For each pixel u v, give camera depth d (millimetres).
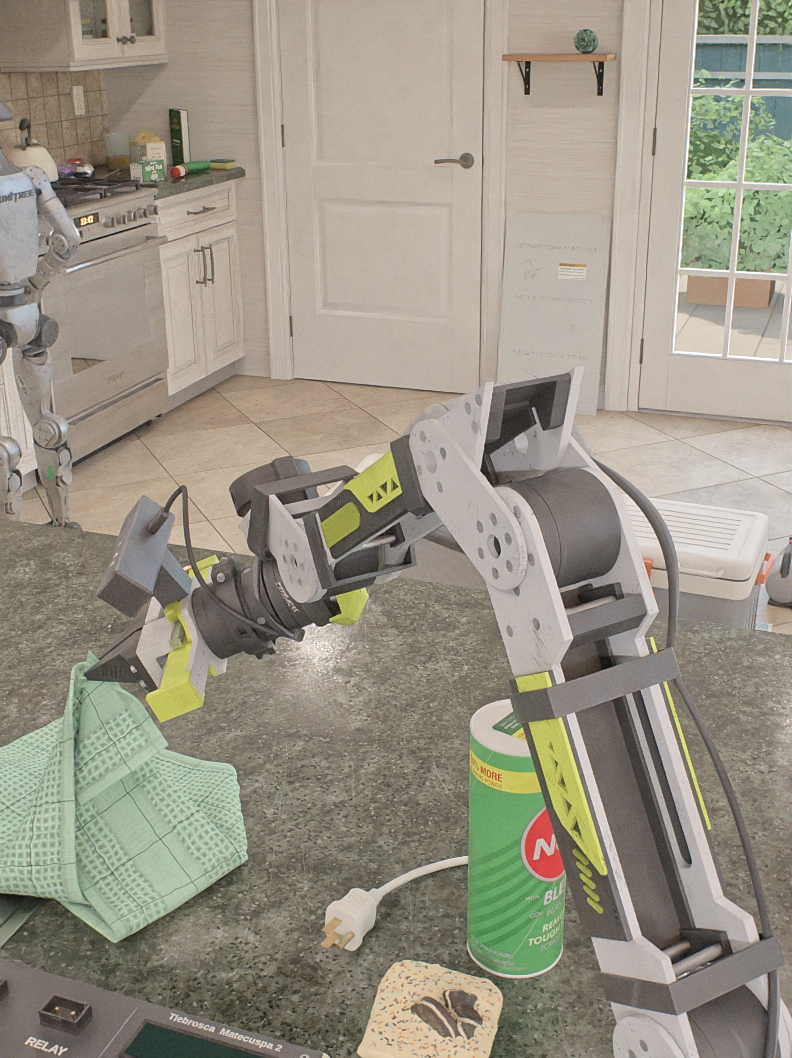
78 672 931
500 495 605
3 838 966
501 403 608
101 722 926
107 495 4221
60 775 899
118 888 898
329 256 5243
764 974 591
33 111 4886
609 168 4705
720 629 1296
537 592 594
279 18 4942
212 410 5104
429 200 4999
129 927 870
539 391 632
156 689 892
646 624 615
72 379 4249
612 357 4949
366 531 728
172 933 878
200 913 897
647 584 610
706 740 614
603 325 4936
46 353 3676
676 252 4737
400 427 4864
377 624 1317
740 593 2795
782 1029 589
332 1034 788
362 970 841
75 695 937
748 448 4584
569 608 610
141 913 878
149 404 4763
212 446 4682
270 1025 796
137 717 927
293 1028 793
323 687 1196
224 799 1005
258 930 880
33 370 3640
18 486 3585
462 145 4870
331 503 761
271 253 5311
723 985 576
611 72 4576
